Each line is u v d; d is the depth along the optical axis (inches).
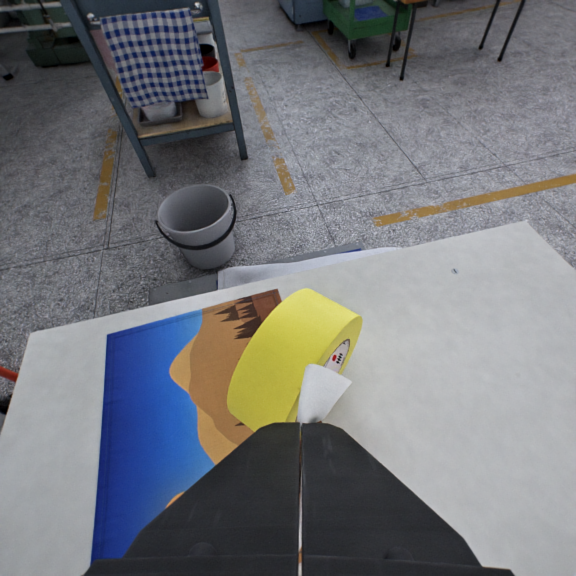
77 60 106.32
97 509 10.80
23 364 14.04
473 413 11.98
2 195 68.17
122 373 13.52
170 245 57.51
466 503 10.43
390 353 13.50
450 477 10.85
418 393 12.49
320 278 15.95
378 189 63.62
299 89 90.29
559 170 64.10
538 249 16.34
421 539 2.71
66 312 50.19
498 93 82.96
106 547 10.23
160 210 48.77
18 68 106.38
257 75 96.90
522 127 73.52
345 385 5.30
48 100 92.88
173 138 64.50
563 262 15.79
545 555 9.69
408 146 71.66
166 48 50.81
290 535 2.71
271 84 92.97
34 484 11.38
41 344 14.57
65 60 105.71
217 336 14.31
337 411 12.25
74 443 12.07
